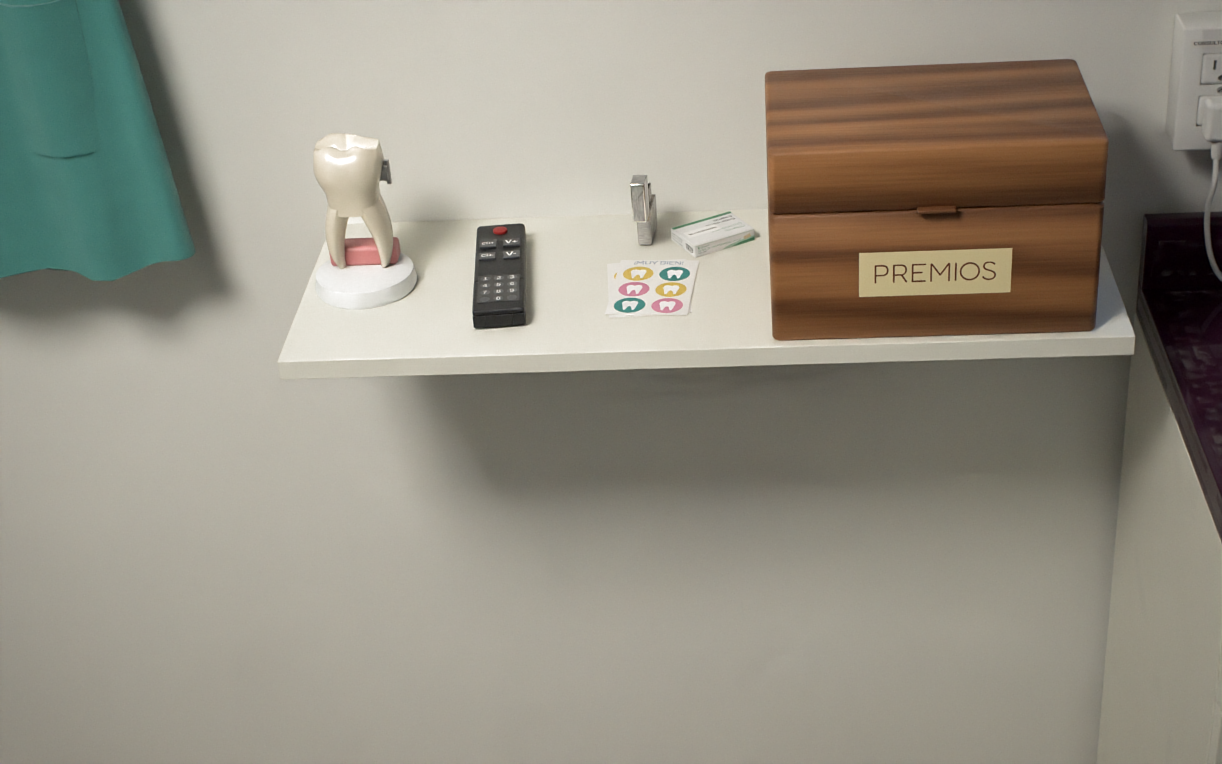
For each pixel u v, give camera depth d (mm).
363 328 1658
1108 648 2021
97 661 2136
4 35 1664
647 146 1782
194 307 1895
